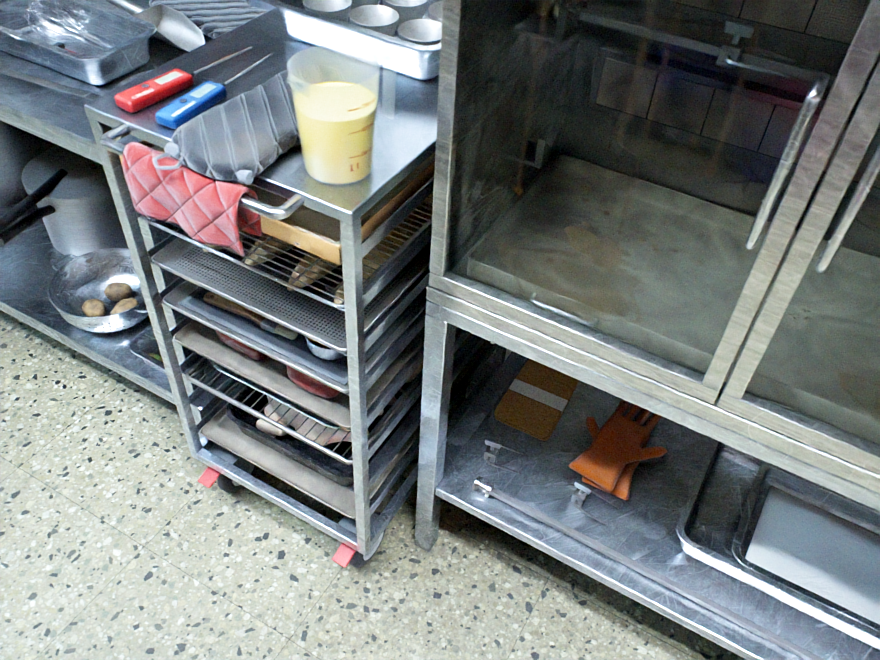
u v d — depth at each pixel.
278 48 1.257
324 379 1.267
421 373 1.543
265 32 1.296
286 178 0.996
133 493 1.804
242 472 1.642
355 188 0.988
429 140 1.079
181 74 1.139
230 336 1.316
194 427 1.626
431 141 1.077
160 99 1.114
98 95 1.278
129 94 1.091
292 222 1.076
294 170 1.010
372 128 0.966
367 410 1.349
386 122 1.108
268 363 1.413
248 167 0.970
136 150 1.017
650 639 1.614
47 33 1.514
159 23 1.546
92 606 1.610
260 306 1.248
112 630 1.576
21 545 1.700
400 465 1.610
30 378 2.037
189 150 0.988
